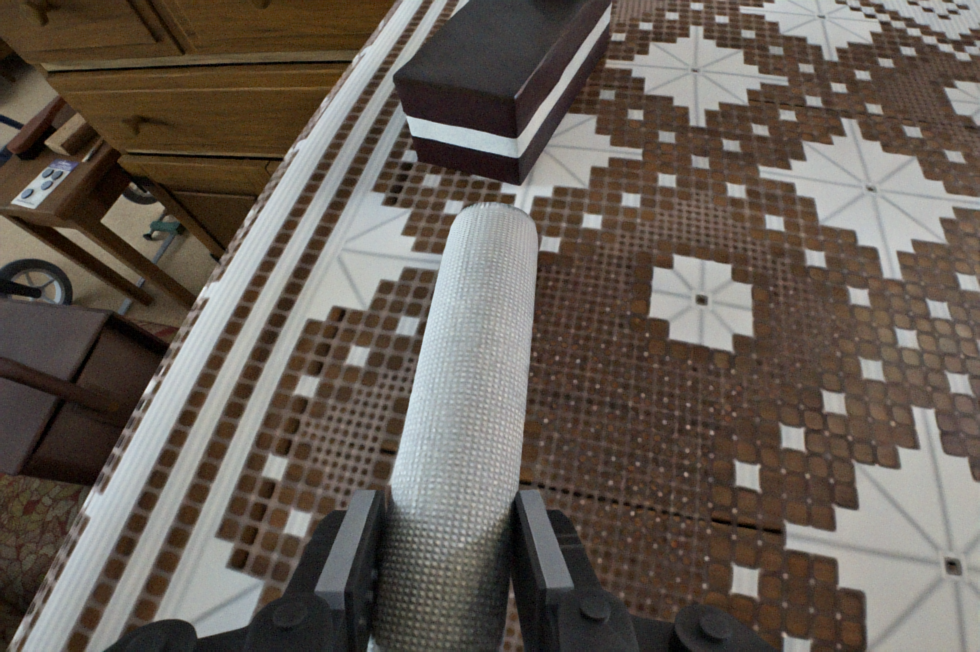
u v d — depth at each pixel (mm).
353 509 92
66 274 1252
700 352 136
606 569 111
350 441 133
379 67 221
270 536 122
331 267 163
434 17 242
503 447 102
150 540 120
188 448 132
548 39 151
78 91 599
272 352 147
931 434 116
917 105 179
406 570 86
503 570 92
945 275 140
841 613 99
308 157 189
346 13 422
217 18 451
